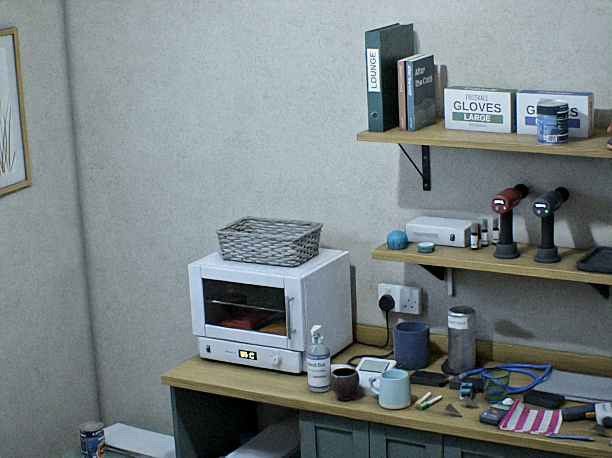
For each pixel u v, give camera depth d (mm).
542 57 4026
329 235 4554
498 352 4330
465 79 4168
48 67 4834
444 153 4267
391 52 4048
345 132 4425
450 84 4197
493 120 3972
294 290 4213
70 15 4866
